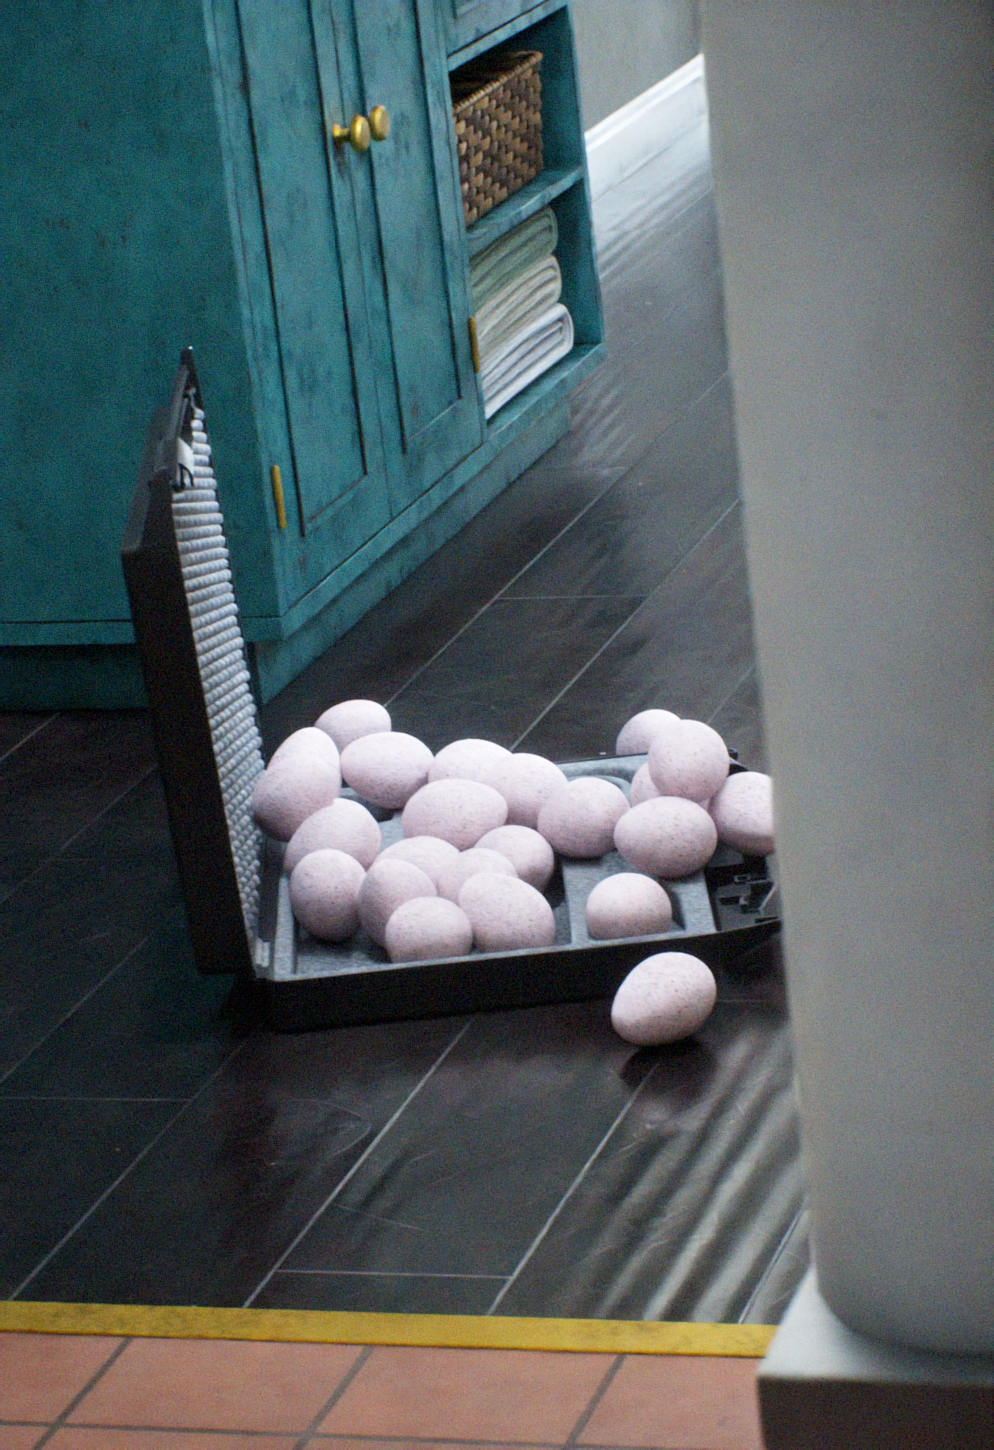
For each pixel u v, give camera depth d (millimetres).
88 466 3721
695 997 2882
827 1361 963
